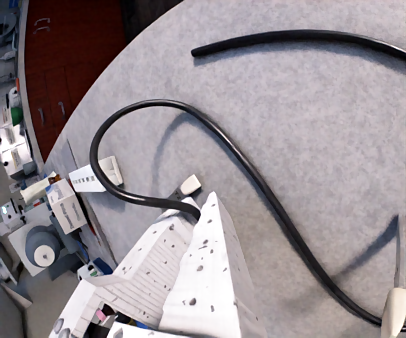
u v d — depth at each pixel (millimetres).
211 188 107
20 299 703
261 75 59
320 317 101
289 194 80
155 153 122
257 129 73
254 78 62
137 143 129
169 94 90
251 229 104
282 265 102
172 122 99
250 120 73
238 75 64
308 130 61
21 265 1140
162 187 136
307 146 64
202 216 71
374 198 56
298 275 98
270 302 124
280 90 59
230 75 66
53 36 526
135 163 143
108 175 158
